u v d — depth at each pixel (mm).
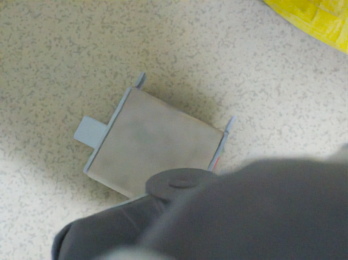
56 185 178
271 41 187
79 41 190
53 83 187
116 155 151
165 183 88
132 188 148
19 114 185
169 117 153
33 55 190
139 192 148
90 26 192
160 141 151
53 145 182
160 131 152
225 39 188
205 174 92
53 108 185
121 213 76
